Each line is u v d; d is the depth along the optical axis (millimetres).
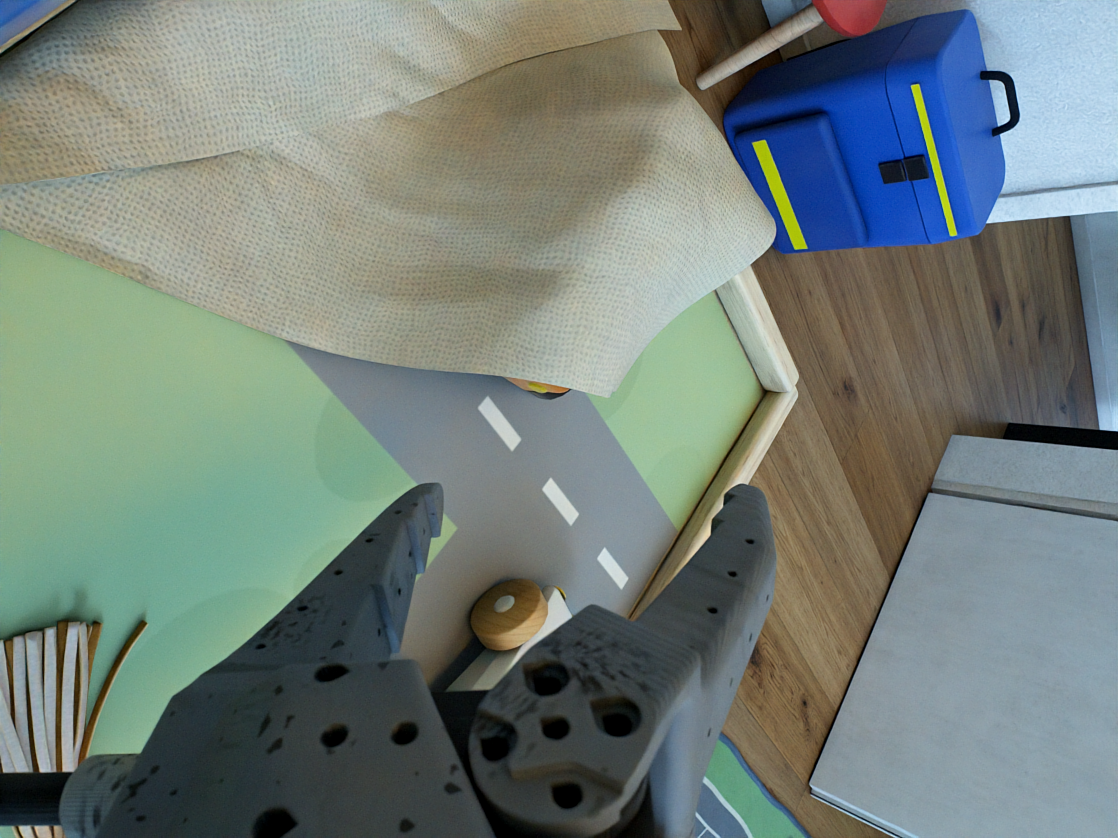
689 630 109
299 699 86
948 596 1768
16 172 172
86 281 203
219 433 231
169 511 222
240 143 221
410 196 254
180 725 93
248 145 223
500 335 240
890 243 1221
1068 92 1137
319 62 233
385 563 130
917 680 1672
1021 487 1874
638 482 371
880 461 1782
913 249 1824
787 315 1437
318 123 240
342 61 239
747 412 434
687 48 1172
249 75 217
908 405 1873
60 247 197
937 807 1478
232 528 236
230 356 231
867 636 1811
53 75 181
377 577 127
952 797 1476
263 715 86
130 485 214
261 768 78
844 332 1605
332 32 231
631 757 76
